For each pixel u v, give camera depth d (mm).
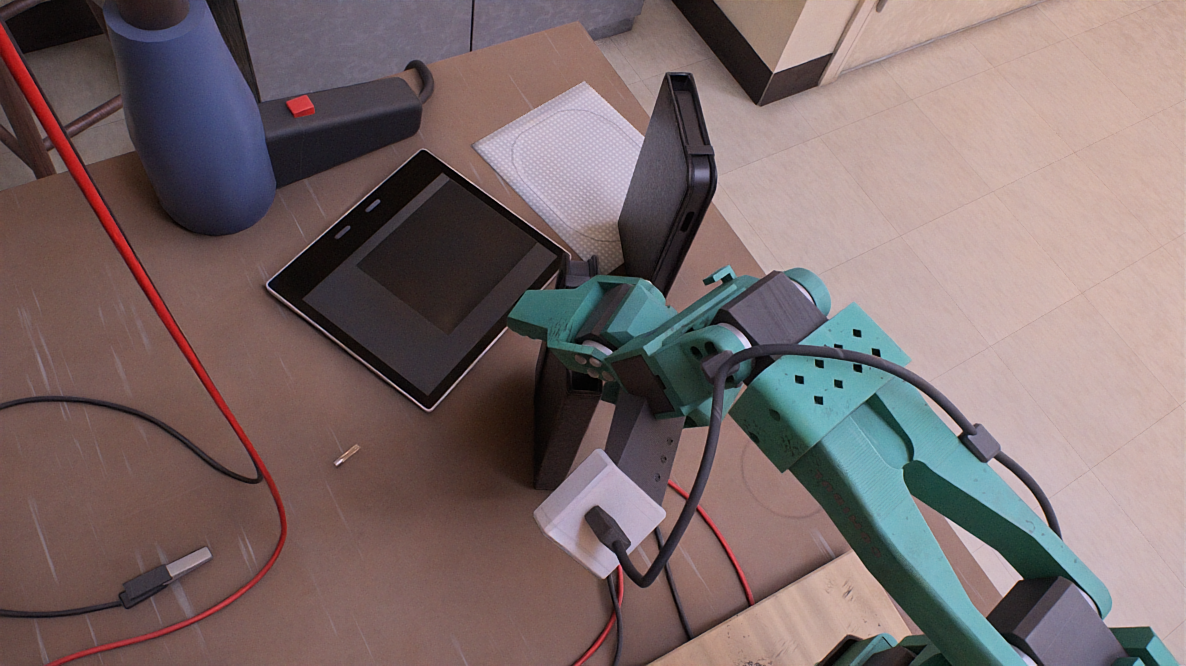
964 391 1718
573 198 650
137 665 455
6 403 505
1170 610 1568
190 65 466
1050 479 1656
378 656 478
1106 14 2403
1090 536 1612
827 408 275
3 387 512
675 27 2072
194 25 455
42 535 477
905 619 540
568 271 433
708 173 484
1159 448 1734
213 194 542
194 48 462
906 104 2084
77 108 1676
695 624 516
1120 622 1540
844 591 523
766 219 1839
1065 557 277
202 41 464
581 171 663
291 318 565
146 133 498
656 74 1986
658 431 335
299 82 1607
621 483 313
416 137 653
